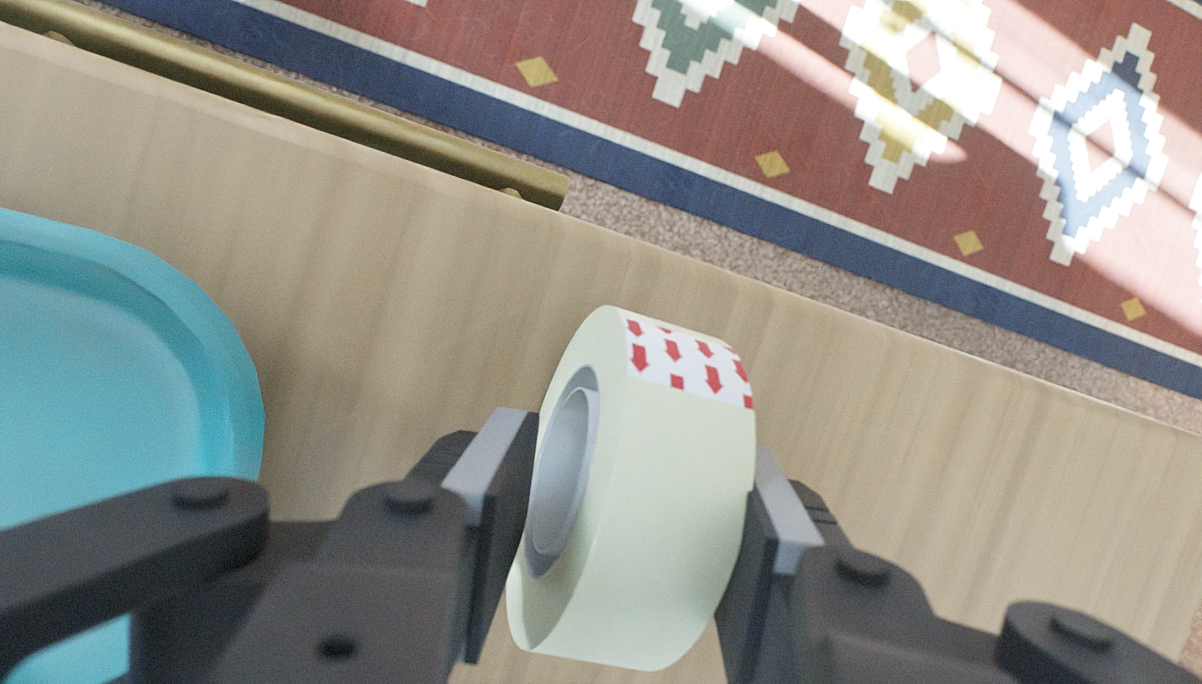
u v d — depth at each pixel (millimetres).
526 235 132
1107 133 1106
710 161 965
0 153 112
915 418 156
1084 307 1136
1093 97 1092
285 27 828
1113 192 1122
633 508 84
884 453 155
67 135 113
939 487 160
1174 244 1162
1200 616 1287
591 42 910
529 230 132
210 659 62
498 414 106
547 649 94
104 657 120
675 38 934
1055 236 1107
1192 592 182
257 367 124
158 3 795
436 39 867
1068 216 1108
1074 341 1140
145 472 118
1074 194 1105
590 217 943
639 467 85
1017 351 1123
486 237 130
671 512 86
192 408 116
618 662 97
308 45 836
